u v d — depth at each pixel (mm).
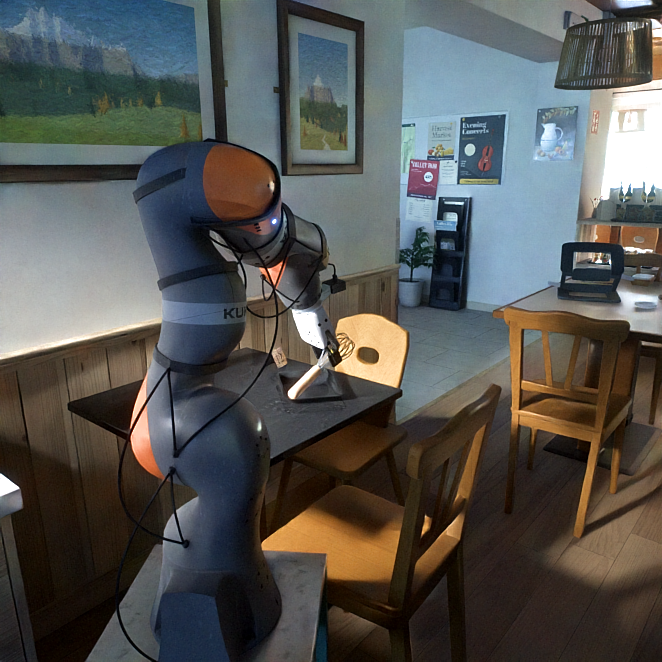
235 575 984
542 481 2644
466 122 5462
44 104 1534
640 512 2399
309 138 2313
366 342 2184
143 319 1891
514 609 1883
